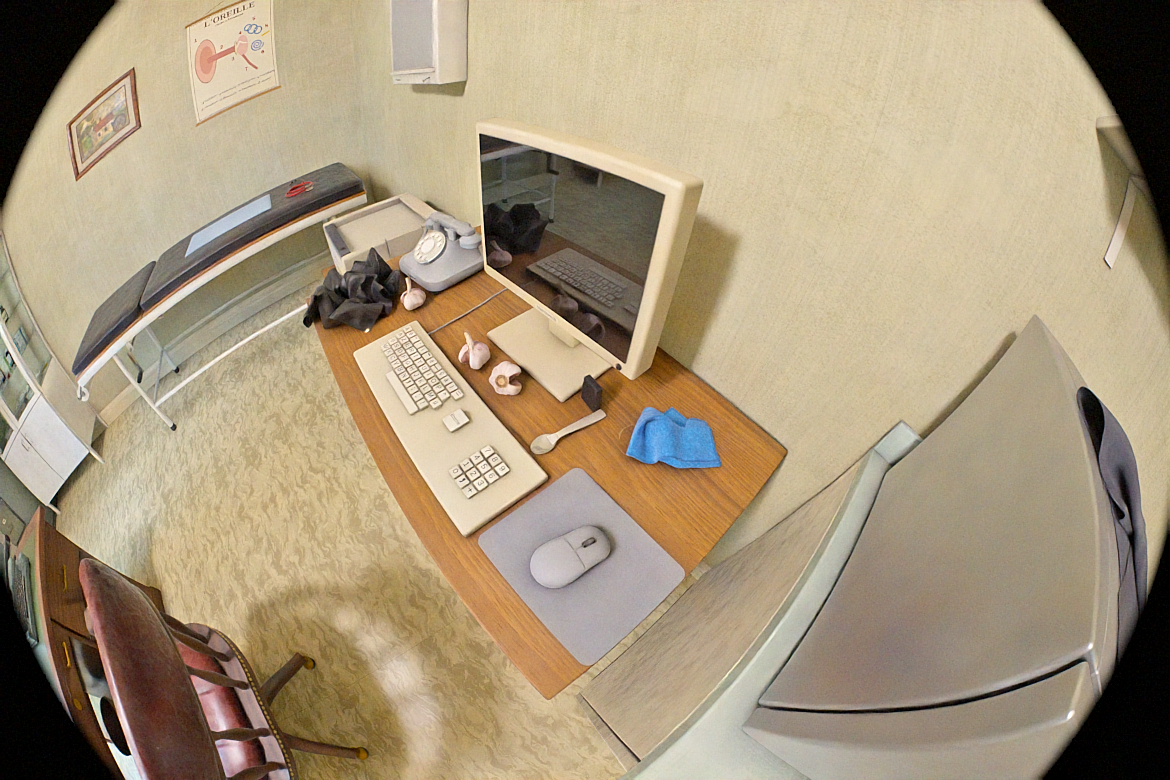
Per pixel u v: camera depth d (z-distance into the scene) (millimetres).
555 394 642
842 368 485
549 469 563
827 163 353
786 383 583
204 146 960
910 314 361
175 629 352
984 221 219
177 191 976
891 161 284
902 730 81
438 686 849
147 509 914
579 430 612
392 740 697
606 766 724
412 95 1021
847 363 474
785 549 515
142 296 812
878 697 121
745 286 559
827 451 569
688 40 374
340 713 712
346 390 620
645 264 428
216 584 854
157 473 1044
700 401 671
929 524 216
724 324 631
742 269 547
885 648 155
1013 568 87
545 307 633
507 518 504
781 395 603
